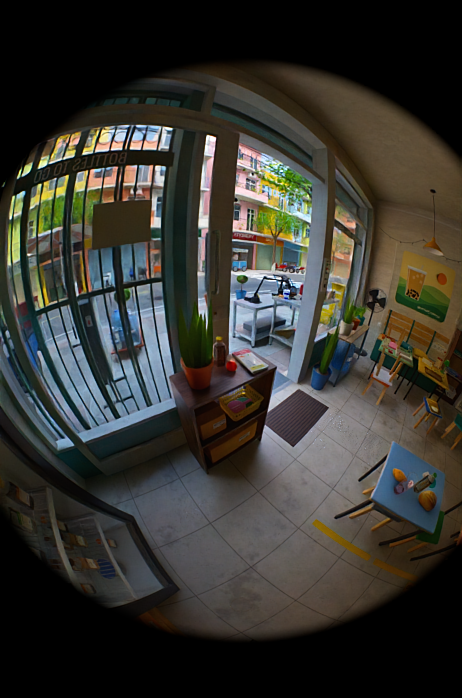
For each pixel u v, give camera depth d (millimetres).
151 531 613
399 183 947
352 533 589
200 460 1012
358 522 651
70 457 652
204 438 903
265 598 267
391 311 2344
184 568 433
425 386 1793
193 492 932
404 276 1971
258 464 1170
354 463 1102
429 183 538
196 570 435
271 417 1584
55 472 249
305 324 1727
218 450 1026
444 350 1623
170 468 1068
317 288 1497
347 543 532
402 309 2183
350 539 553
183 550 548
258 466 1155
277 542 637
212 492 951
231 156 550
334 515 751
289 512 825
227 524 753
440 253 1000
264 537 674
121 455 901
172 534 633
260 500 915
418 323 1977
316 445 1307
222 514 814
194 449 1021
